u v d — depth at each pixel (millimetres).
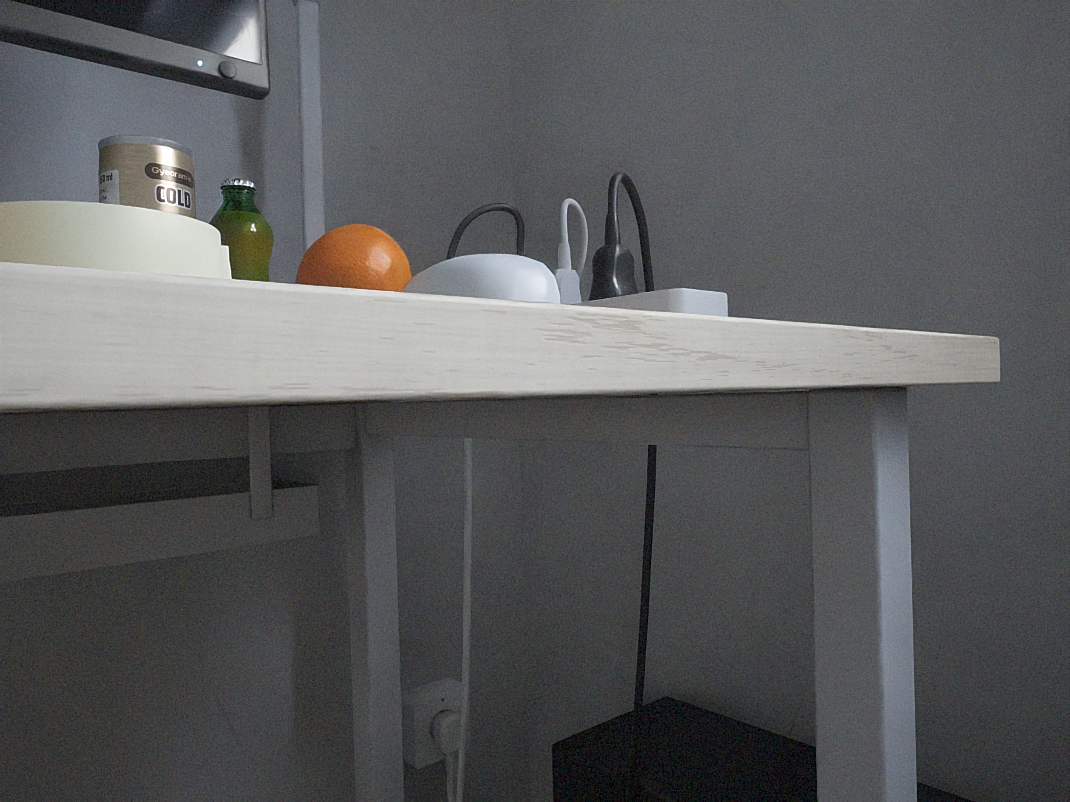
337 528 930
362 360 173
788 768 698
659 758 724
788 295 792
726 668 861
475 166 1069
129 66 556
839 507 429
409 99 1002
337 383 169
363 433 831
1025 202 631
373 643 836
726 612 859
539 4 1060
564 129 1030
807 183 773
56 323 135
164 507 678
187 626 818
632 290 551
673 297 483
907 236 701
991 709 660
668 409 523
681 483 900
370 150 965
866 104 726
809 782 672
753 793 656
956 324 673
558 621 1065
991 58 646
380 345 176
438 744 960
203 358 151
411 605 995
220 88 598
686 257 886
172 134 814
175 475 812
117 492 777
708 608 877
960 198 667
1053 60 614
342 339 170
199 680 825
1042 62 619
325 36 928
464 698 836
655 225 919
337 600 929
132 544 661
